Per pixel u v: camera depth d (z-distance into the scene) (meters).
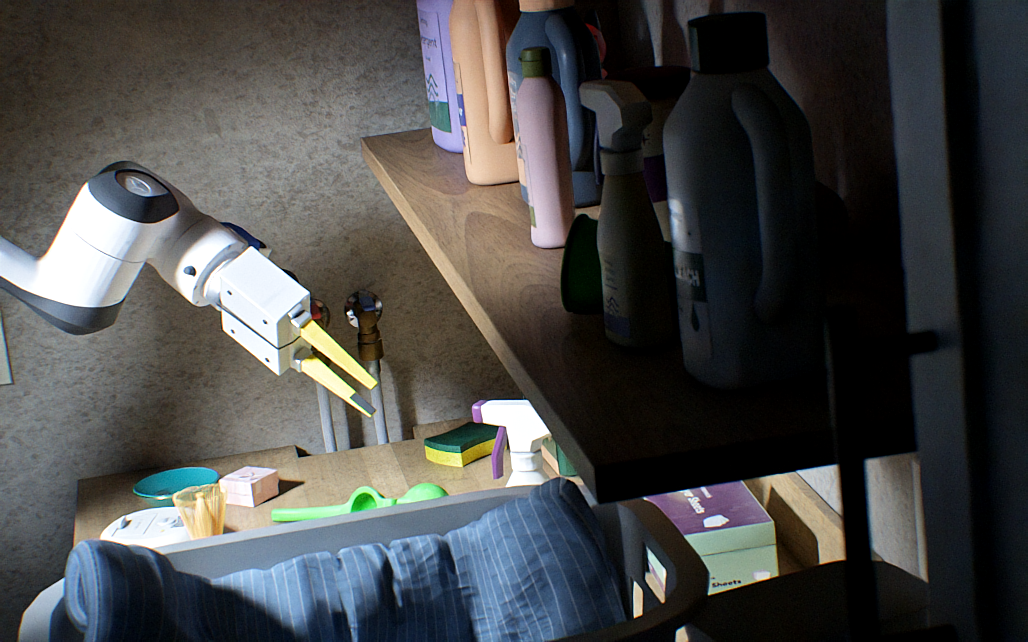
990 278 0.829
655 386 1.635
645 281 1.713
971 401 0.856
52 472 2.893
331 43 2.830
